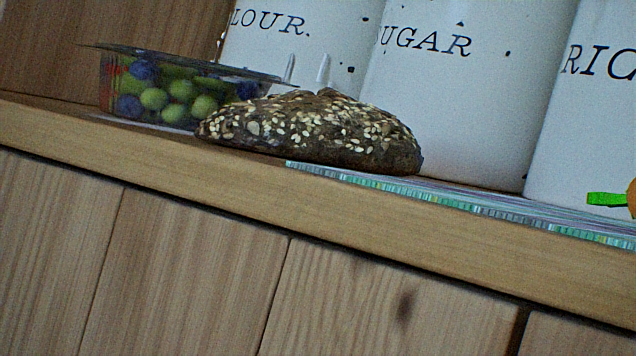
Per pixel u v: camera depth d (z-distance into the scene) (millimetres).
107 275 670
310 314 561
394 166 669
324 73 921
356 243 532
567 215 593
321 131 662
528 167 825
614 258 445
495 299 494
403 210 516
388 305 531
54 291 701
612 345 454
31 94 942
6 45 921
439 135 812
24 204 736
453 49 811
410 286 524
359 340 539
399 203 518
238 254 601
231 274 602
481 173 813
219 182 599
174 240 636
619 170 706
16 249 735
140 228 656
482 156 812
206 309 610
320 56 920
